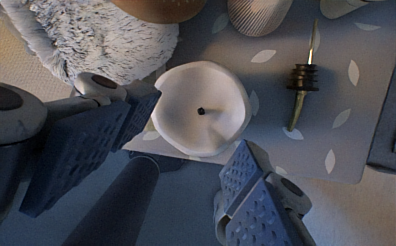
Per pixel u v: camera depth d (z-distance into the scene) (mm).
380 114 234
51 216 1160
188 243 1208
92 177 1138
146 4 136
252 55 210
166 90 138
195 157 223
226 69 143
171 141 147
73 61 172
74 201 1153
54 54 171
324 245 568
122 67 176
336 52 212
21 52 202
